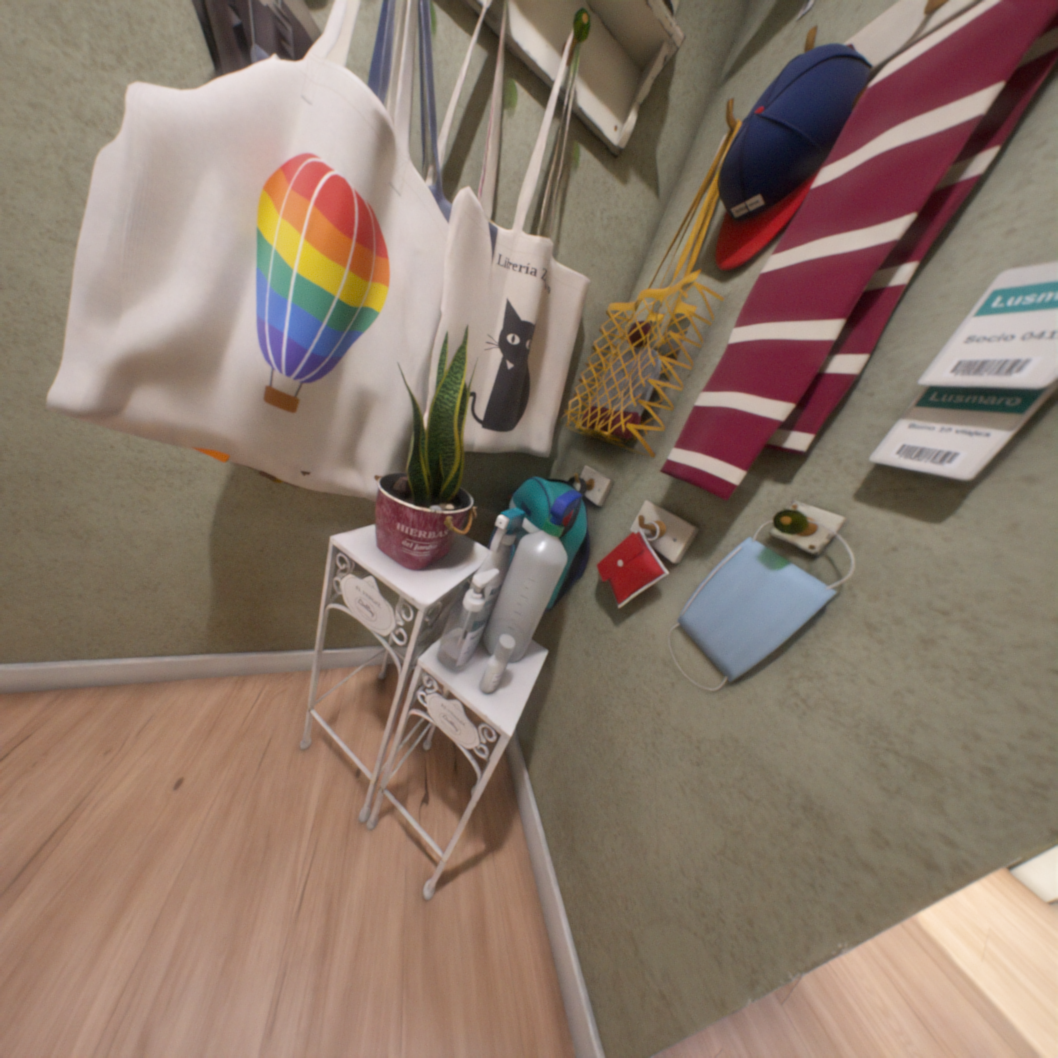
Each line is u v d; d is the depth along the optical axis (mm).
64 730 567
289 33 344
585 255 619
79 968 386
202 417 368
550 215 567
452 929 512
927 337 273
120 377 319
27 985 367
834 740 278
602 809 499
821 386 317
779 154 369
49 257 392
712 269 501
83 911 419
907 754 241
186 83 372
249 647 739
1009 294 213
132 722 609
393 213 398
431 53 401
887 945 702
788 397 316
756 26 513
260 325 339
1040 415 217
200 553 609
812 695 297
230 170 302
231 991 405
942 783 225
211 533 600
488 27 436
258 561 656
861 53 350
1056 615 199
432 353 475
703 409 405
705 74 556
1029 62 237
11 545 502
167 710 644
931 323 272
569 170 547
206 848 502
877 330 288
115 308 299
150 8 343
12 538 499
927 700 237
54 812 483
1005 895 919
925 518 255
